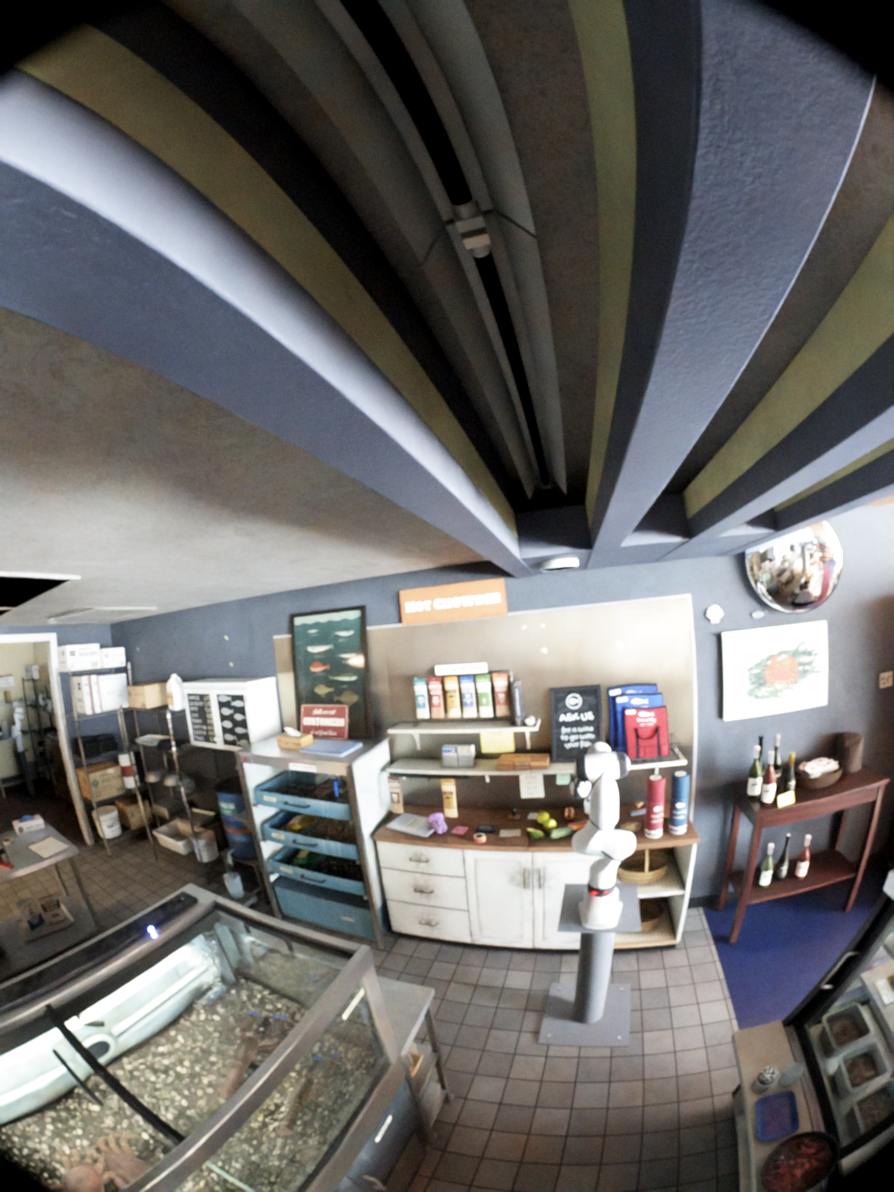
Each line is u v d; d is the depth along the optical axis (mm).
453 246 430
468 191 311
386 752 2559
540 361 704
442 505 764
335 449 468
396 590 2610
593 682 2225
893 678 1540
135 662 3604
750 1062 445
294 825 2501
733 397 895
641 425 446
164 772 3164
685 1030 1044
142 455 588
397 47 109
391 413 453
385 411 436
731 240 145
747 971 1249
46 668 3865
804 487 668
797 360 458
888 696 1552
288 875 2342
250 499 933
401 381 492
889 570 1556
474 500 860
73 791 3000
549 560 1716
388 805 2484
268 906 2519
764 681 1861
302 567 2007
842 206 185
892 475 551
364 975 632
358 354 377
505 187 298
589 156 279
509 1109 848
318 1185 221
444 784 2221
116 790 3193
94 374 343
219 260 181
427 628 2542
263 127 180
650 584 2120
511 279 503
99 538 967
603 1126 648
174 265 152
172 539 1145
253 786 2481
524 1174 477
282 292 249
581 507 1509
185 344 227
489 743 2416
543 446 1205
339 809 2186
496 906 1941
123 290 153
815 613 1773
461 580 2473
